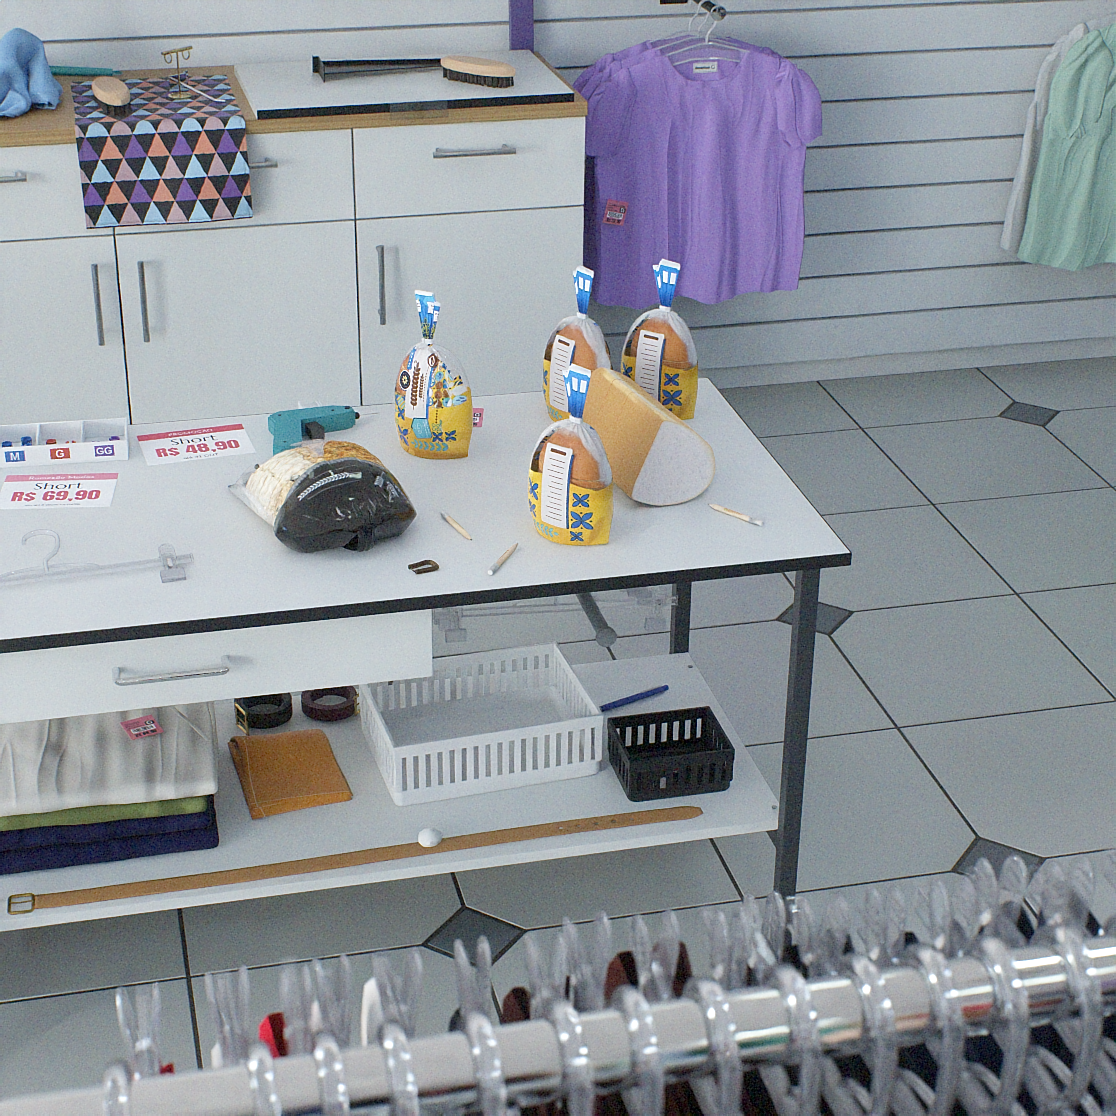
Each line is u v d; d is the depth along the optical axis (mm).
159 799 2694
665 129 4174
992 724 3453
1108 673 3609
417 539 2609
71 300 3871
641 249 4263
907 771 3321
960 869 3082
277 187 3868
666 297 2907
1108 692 3554
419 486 2750
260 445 2865
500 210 4001
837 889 3034
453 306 4056
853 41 4445
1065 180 4583
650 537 2621
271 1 4119
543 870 3069
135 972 2846
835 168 4566
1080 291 4852
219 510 2678
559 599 3834
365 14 4174
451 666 3034
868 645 3690
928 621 3773
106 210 3795
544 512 2594
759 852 3116
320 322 4006
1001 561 3991
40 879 2697
